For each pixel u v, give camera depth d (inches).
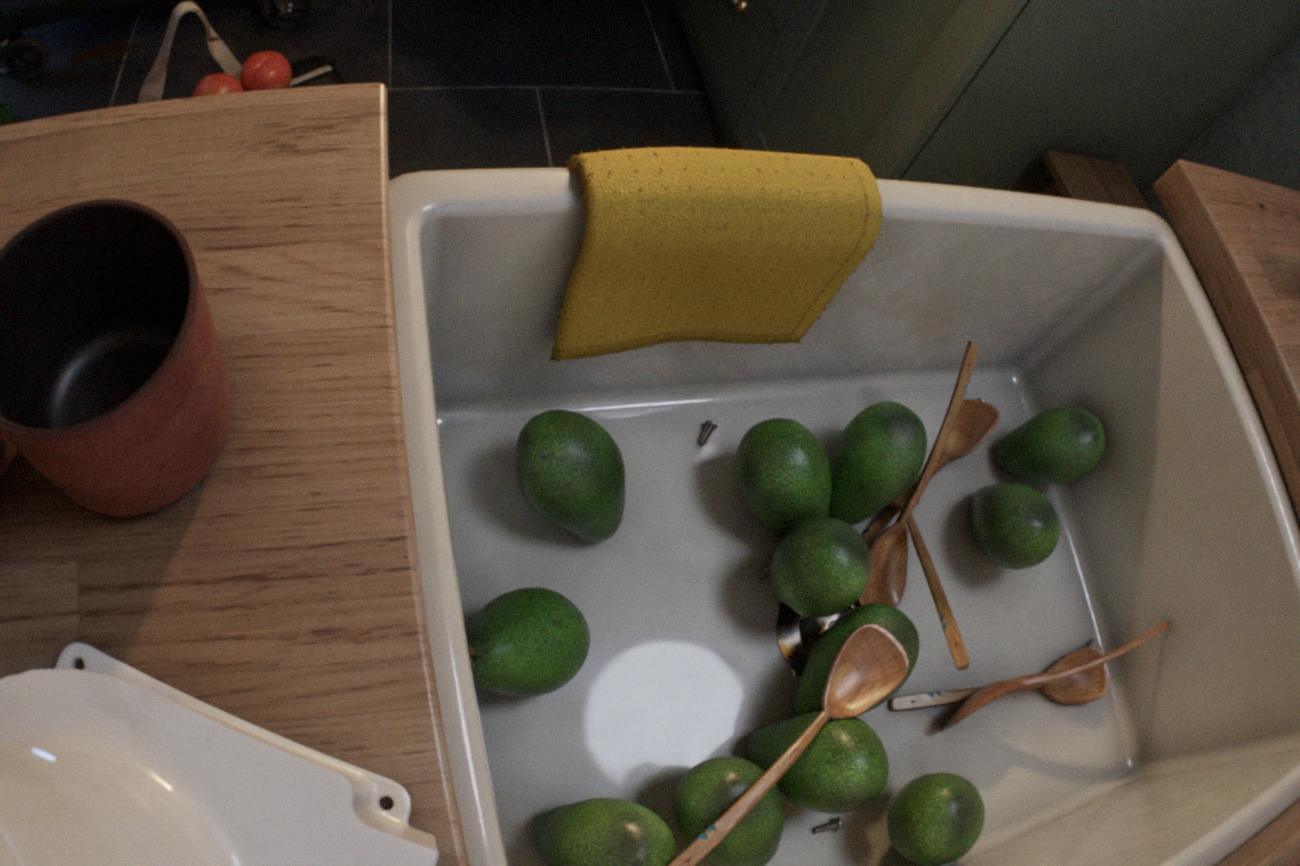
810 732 18.37
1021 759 22.50
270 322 11.84
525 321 19.78
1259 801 14.36
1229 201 21.19
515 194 16.03
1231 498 20.02
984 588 24.77
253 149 13.09
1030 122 40.97
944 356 26.57
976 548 25.32
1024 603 24.88
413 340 14.16
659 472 23.75
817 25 49.48
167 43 37.85
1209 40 35.10
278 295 12.06
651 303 19.33
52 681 6.45
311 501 10.90
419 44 63.82
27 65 51.51
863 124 46.38
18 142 11.97
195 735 6.69
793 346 23.78
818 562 19.79
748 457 21.90
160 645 9.50
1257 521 19.09
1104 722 23.68
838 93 48.44
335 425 11.45
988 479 26.56
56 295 9.27
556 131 62.79
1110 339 24.41
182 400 8.64
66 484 8.58
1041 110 40.06
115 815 4.75
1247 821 13.96
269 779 6.73
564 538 22.25
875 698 19.31
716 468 24.24
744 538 23.56
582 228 16.99
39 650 8.92
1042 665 24.07
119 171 12.26
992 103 39.14
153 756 6.47
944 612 21.09
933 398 27.35
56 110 52.82
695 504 23.62
